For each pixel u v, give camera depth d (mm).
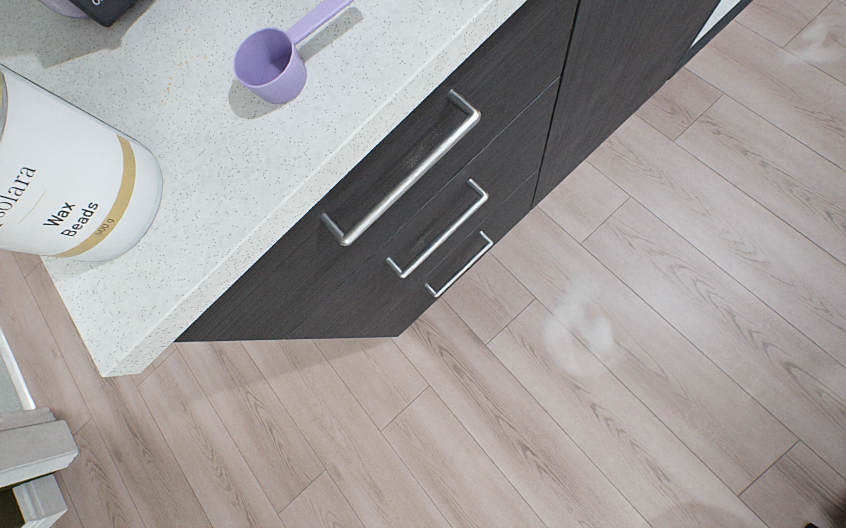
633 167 1082
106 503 1234
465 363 1076
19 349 1442
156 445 1236
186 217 273
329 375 1156
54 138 211
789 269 951
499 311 1084
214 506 1153
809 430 879
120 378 1318
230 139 278
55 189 214
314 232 351
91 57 330
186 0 318
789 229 968
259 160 269
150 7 326
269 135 271
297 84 264
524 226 1117
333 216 354
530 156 647
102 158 237
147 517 1194
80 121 231
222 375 1235
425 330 1120
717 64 1088
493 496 994
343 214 363
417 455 1055
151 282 268
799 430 883
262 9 297
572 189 1108
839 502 843
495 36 322
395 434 1080
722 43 1097
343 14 278
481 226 769
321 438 1123
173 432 1232
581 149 889
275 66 280
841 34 1033
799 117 1015
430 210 512
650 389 965
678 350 968
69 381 1362
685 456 921
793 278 945
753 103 1047
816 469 863
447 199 525
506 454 1007
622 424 963
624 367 987
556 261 1077
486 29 272
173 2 321
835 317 911
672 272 1007
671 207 1039
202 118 288
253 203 263
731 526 876
